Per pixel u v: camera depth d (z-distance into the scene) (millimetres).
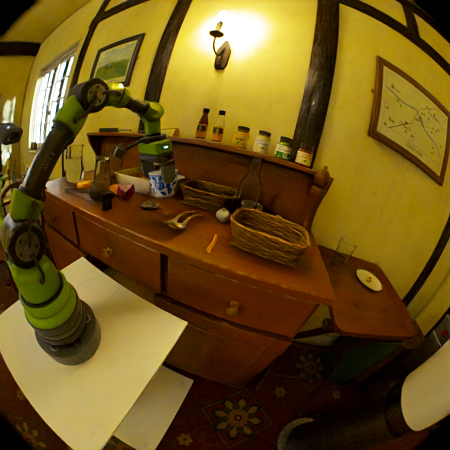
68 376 184
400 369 466
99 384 207
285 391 767
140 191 701
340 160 668
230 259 441
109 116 860
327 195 744
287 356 1020
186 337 590
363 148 610
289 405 671
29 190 148
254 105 680
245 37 533
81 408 138
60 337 196
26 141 1255
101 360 259
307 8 354
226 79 655
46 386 129
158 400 606
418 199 577
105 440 100
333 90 549
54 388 139
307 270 460
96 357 259
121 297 438
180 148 796
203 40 577
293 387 791
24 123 1166
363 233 750
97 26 546
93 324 294
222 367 635
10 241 119
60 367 190
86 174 835
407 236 665
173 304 526
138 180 676
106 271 704
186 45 603
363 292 593
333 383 786
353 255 806
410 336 318
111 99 228
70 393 153
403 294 777
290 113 654
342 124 602
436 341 321
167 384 712
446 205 496
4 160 1141
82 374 207
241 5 430
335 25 360
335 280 647
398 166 571
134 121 839
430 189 525
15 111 971
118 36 600
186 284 470
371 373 706
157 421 489
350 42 392
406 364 445
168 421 506
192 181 788
